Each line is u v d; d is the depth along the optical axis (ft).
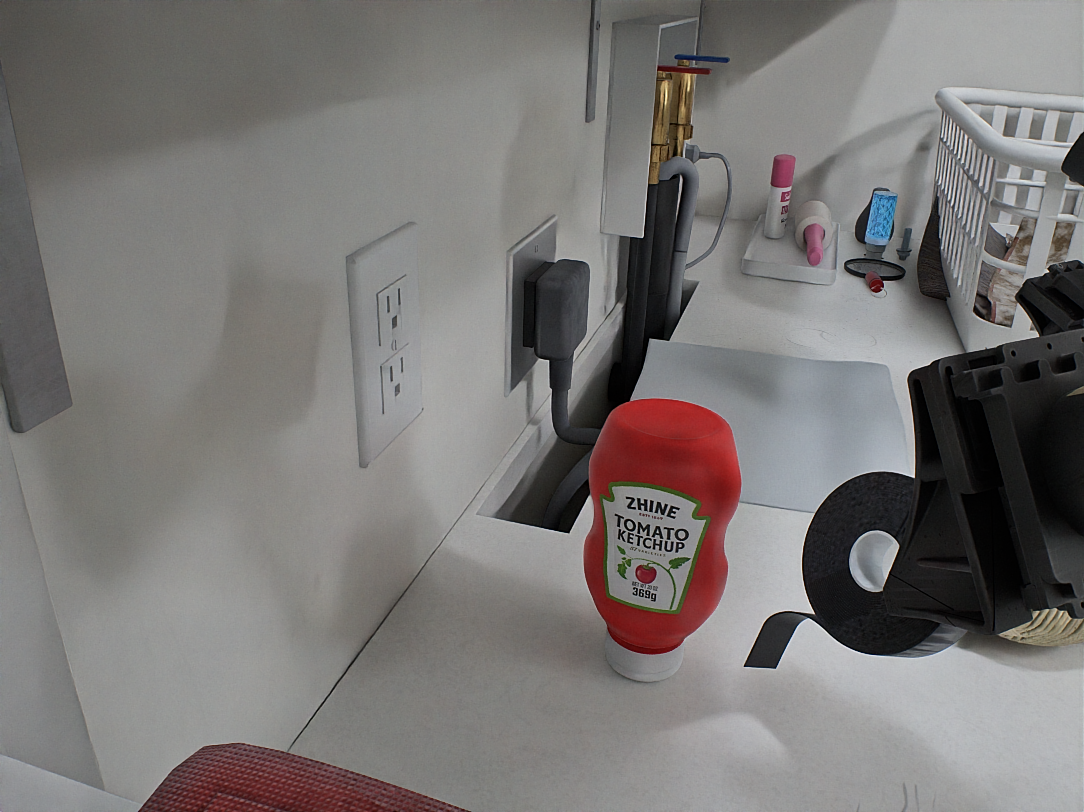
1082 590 0.997
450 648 1.685
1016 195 4.239
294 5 1.140
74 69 0.824
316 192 1.268
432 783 1.404
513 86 1.966
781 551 2.004
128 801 0.625
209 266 1.067
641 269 3.117
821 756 1.477
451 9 1.594
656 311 3.382
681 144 3.363
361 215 1.406
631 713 1.552
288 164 1.189
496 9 1.797
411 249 1.561
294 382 1.297
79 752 0.811
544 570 1.913
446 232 1.743
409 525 1.808
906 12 4.059
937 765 1.465
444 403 1.884
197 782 0.550
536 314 2.251
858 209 4.488
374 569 1.678
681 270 3.392
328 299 1.351
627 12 2.859
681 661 1.646
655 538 1.473
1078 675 1.665
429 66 1.548
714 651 1.701
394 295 1.519
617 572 1.523
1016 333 2.878
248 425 1.202
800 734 1.519
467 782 1.408
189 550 1.120
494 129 1.899
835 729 1.531
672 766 1.450
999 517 1.073
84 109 0.844
